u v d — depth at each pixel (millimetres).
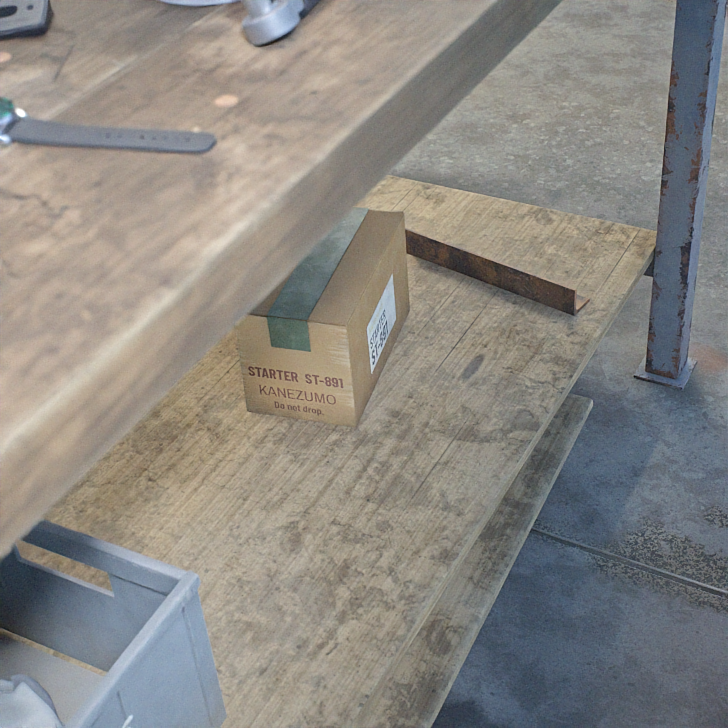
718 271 2001
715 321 1895
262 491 1350
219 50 731
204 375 1524
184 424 1451
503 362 1500
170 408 1477
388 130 672
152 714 985
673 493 1607
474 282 1642
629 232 1711
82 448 499
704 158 1576
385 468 1365
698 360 1822
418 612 1198
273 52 723
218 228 568
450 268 1669
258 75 699
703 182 1606
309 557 1266
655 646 1413
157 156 629
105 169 622
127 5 801
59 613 1136
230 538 1297
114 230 574
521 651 1422
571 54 2704
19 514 474
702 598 1464
